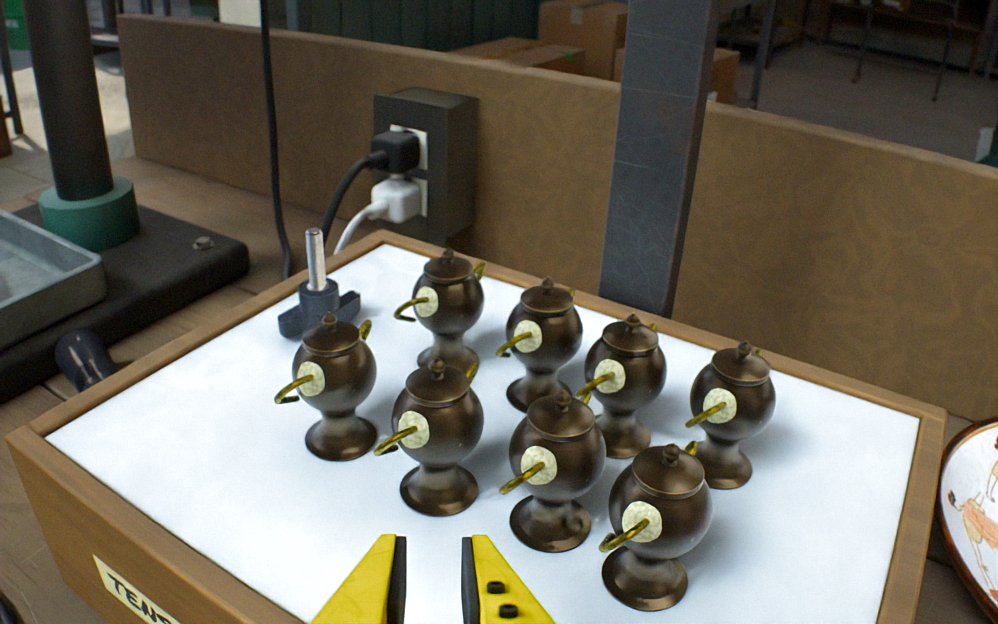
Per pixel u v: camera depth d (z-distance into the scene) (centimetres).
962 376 48.1
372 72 63.8
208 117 77.5
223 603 23.5
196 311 57.4
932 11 676.5
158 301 55.0
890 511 28.6
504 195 62.0
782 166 49.2
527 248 63.0
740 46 655.5
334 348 28.0
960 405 48.9
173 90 78.9
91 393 32.5
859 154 46.1
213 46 72.8
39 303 47.3
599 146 55.7
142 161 86.4
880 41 718.3
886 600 24.5
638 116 36.8
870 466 31.0
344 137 68.5
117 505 26.8
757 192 50.8
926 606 35.4
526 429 25.2
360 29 249.9
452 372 26.8
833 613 24.3
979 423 42.7
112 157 340.8
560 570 25.9
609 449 31.2
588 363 30.1
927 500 28.8
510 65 58.1
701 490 22.9
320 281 37.1
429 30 280.4
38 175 319.6
